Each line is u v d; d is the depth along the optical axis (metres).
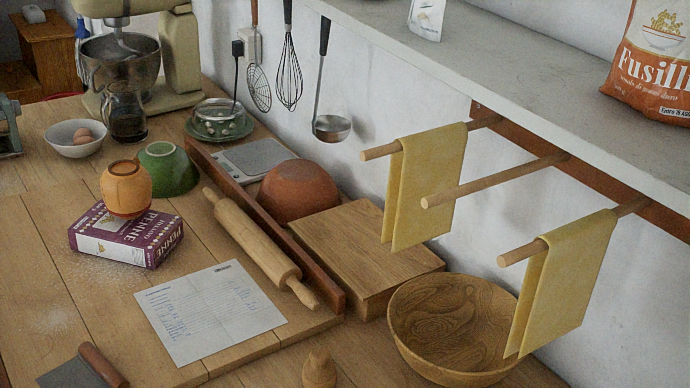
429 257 1.360
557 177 1.093
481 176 1.242
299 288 1.277
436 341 1.251
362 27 1.043
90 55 1.943
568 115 0.804
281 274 1.293
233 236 1.423
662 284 0.986
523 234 1.192
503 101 0.840
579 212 1.076
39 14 3.495
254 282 1.340
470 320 1.269
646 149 0.743
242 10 1.871
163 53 2.007
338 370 1.193
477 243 1.302
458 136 1.070
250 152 1.771
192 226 1.485
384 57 1.392
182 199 1.570
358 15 1.065
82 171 1.687
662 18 0.749
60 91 3.550
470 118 1.225
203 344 1.196
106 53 1.986
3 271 1.331
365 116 1.507
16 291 1.286
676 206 0.683
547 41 1.012
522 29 1.051
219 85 2.150
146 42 1.985
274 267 1.310
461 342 1.252
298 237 1.435
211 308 1.272
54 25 3.495
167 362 1.159
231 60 2.023
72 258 1.374
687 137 0.773
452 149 1.076
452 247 1.370
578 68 0.929
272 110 1.882
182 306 1.273
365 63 1.455
